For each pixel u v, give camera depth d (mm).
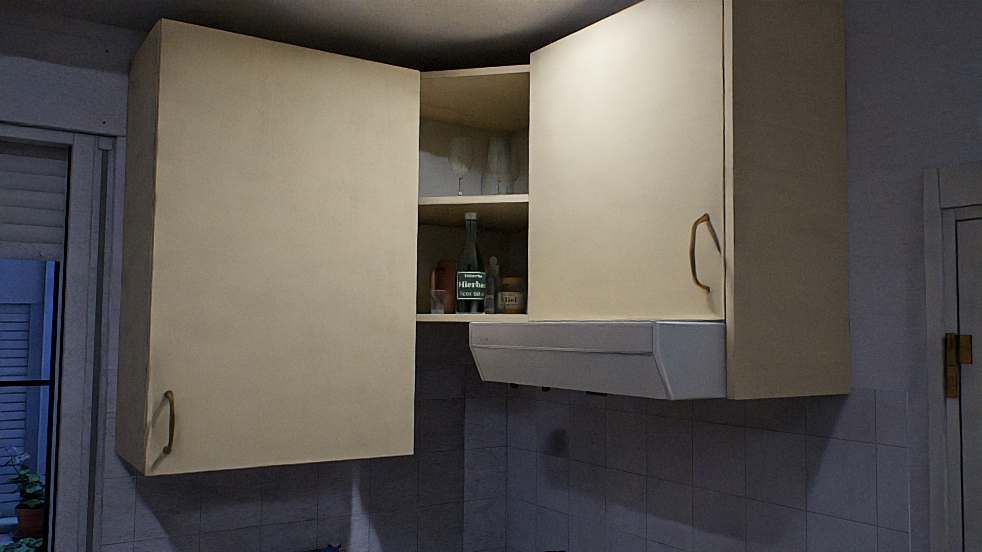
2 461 3873
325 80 1876
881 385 1528
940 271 1435
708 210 1464
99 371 1923
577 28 1944
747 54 1455
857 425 1560
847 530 1568
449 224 2374
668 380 1341
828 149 1572
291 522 2140
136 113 1867
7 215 1916
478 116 2375
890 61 1540
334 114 1884
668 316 1534
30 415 3926
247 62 1779
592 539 2175
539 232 1881
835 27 1602
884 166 1541
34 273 3966
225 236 1737
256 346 1762
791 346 1485
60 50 1894
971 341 1392
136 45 1989
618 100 1676
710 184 1462
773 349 1458
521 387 2472
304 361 1819
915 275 1483
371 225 1922
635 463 2053
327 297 1855
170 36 1694
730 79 1435
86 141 1937
